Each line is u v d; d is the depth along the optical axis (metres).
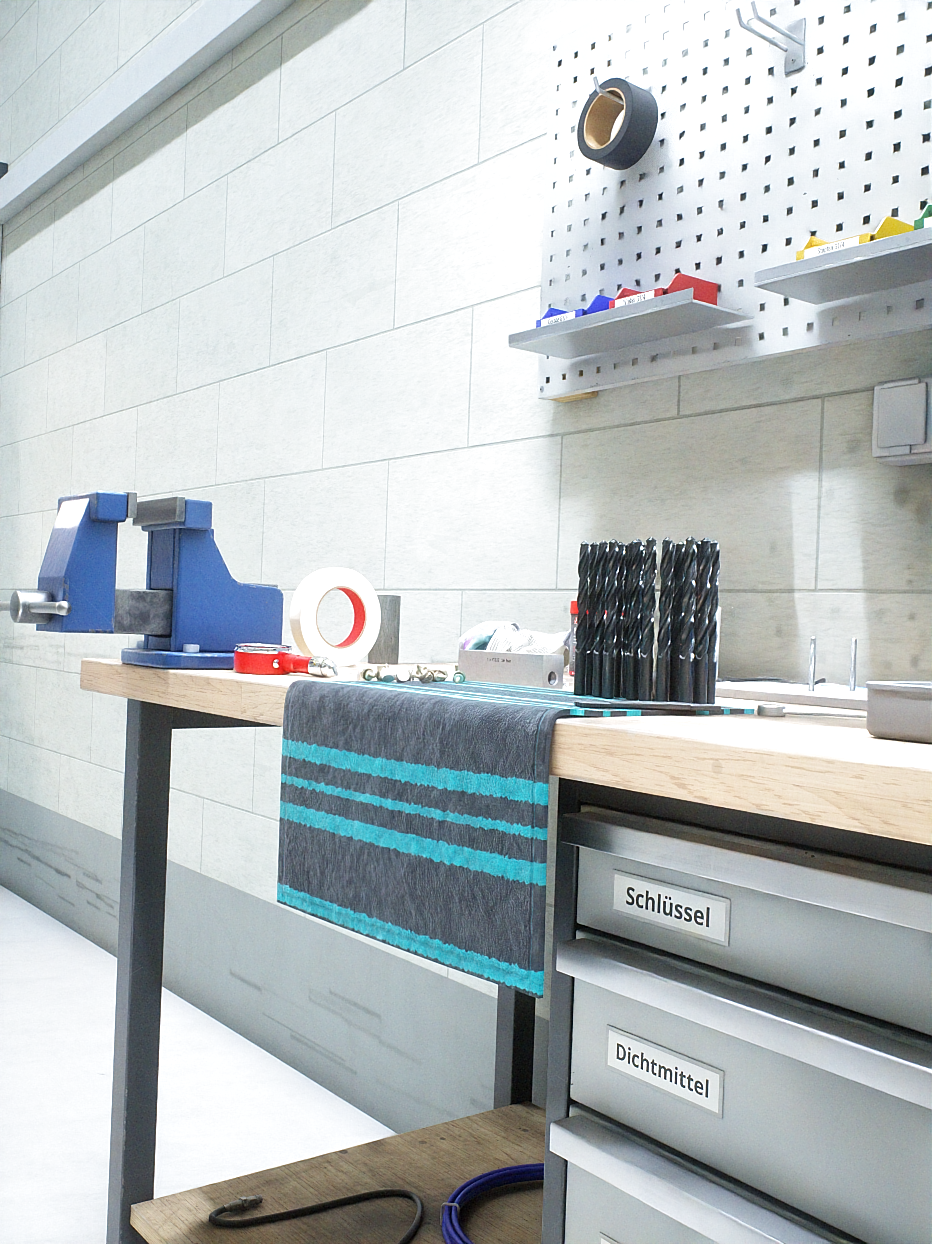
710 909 0.792
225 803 2.881
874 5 1.475
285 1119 2.326
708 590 0.974
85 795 3.593
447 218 2.252
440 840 0.925
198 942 2.967
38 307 4.077
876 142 1.466
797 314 1.550
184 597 1.386
